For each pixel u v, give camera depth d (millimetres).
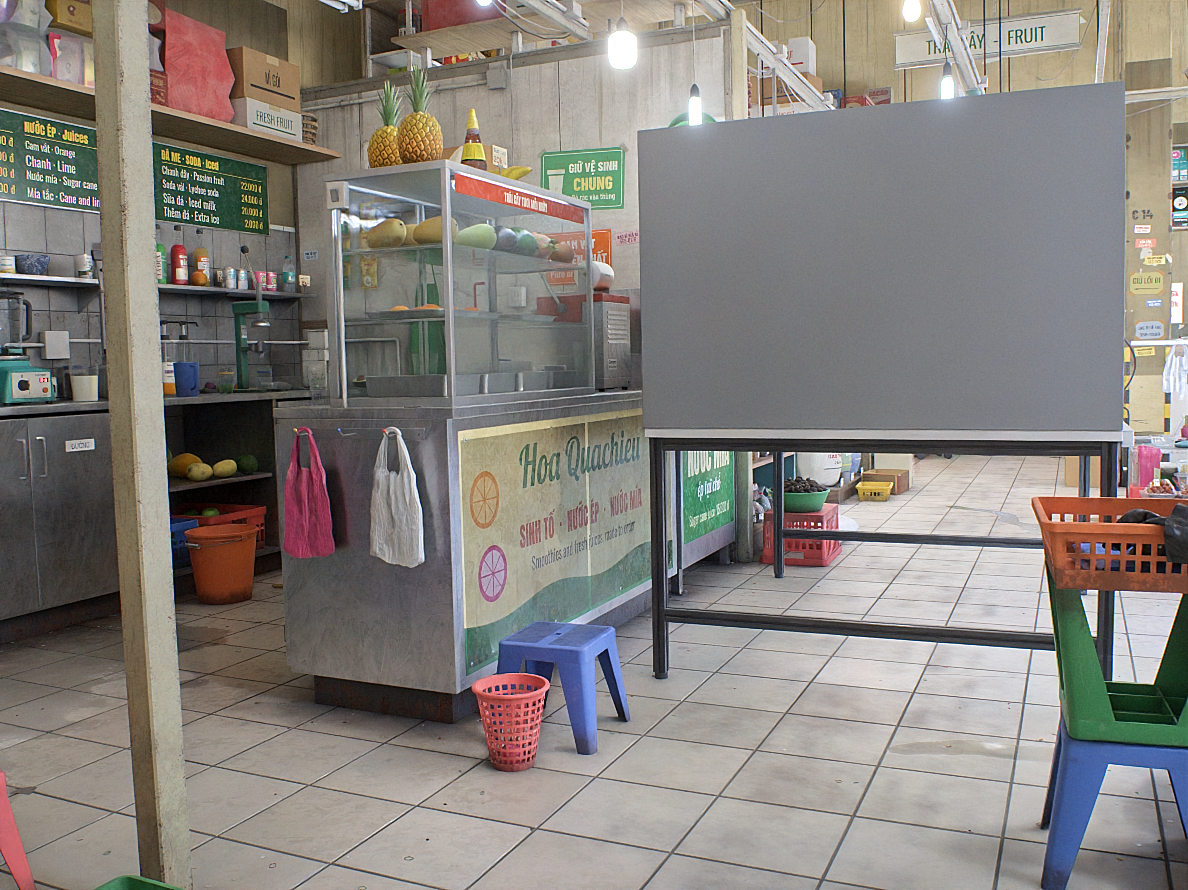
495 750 2518
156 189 5068
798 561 4953
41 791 2429
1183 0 9134
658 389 3144
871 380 2899
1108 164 2624
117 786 2458
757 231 2990
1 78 3996
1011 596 4212
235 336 5195
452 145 5539
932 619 3882
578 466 3470
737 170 2998
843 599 4241
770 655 3466
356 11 6498
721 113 4924
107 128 1715
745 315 3023
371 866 2047
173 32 4850
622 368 4050
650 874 1994
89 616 4133
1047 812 2149
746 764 2533
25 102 4368
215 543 4325
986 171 2739
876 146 2843
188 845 1855
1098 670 1827
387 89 2969
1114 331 2650
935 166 2788
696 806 2299
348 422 2880
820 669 3299
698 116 4548
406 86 5629
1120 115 2603
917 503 6944
